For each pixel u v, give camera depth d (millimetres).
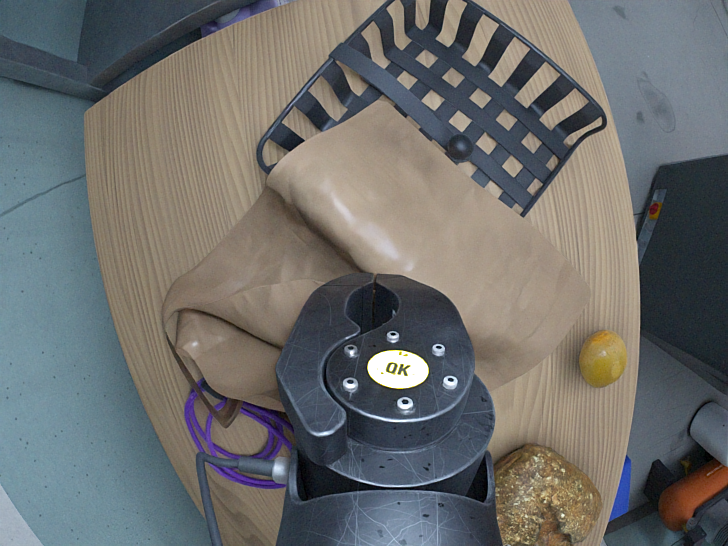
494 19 187
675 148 961
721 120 884
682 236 749
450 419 84
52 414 217
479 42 242
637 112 966
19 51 151
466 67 245
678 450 1153
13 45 141
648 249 913
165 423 337
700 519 734
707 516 689
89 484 228
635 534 1057
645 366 1116
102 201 302
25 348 205
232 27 259
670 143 962
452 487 78
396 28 247
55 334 249
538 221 262
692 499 807
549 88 208
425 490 74
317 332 113
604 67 954
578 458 291
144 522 277
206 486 99
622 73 945
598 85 234
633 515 1190
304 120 268
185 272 301
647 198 1018
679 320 664
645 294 856
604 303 265
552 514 226
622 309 263
